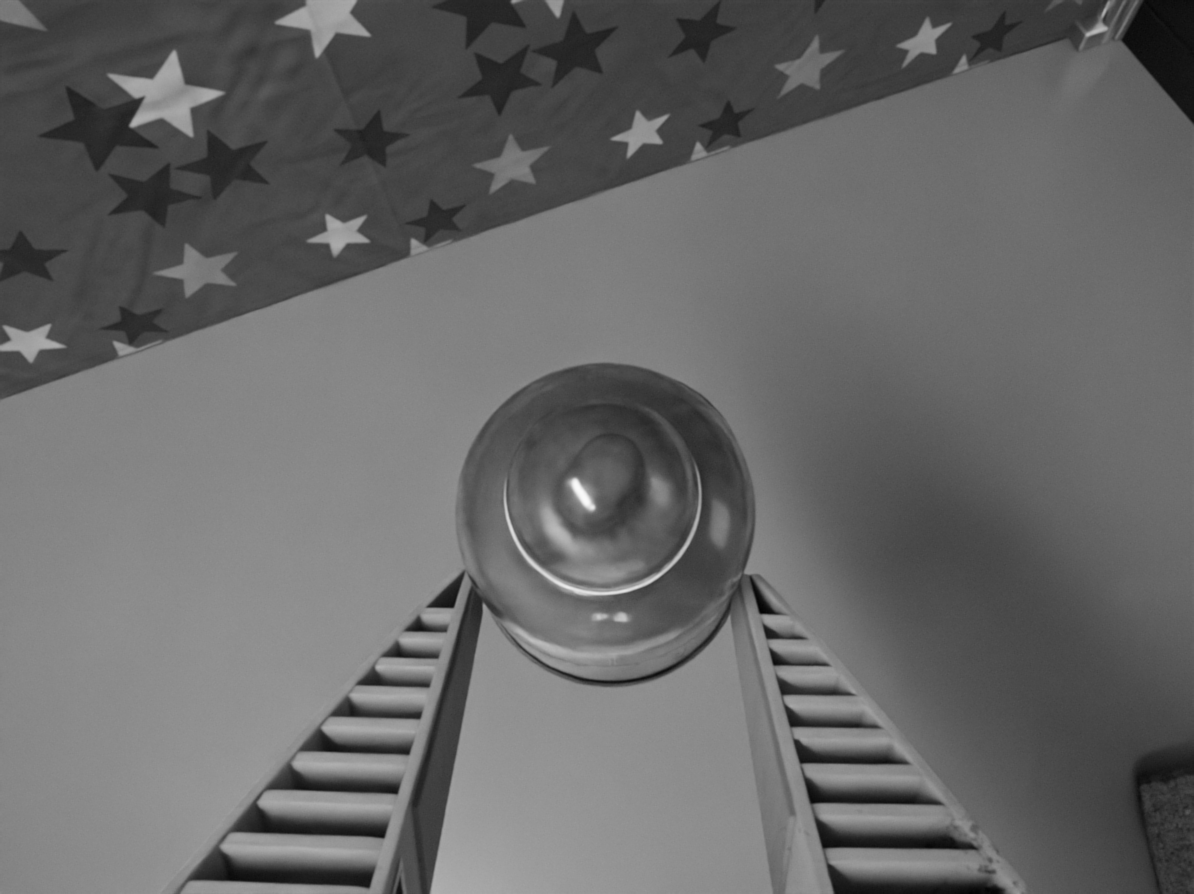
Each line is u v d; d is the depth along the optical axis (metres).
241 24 0.469
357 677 0.157
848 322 0.628
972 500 0.570
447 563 0.577
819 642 0.168
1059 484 0.570
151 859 0.516
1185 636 0.527
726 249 0.659
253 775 0.531
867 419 0.597
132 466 0.621
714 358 0.623
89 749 0.544
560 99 0.593
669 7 0.558
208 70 0.485
